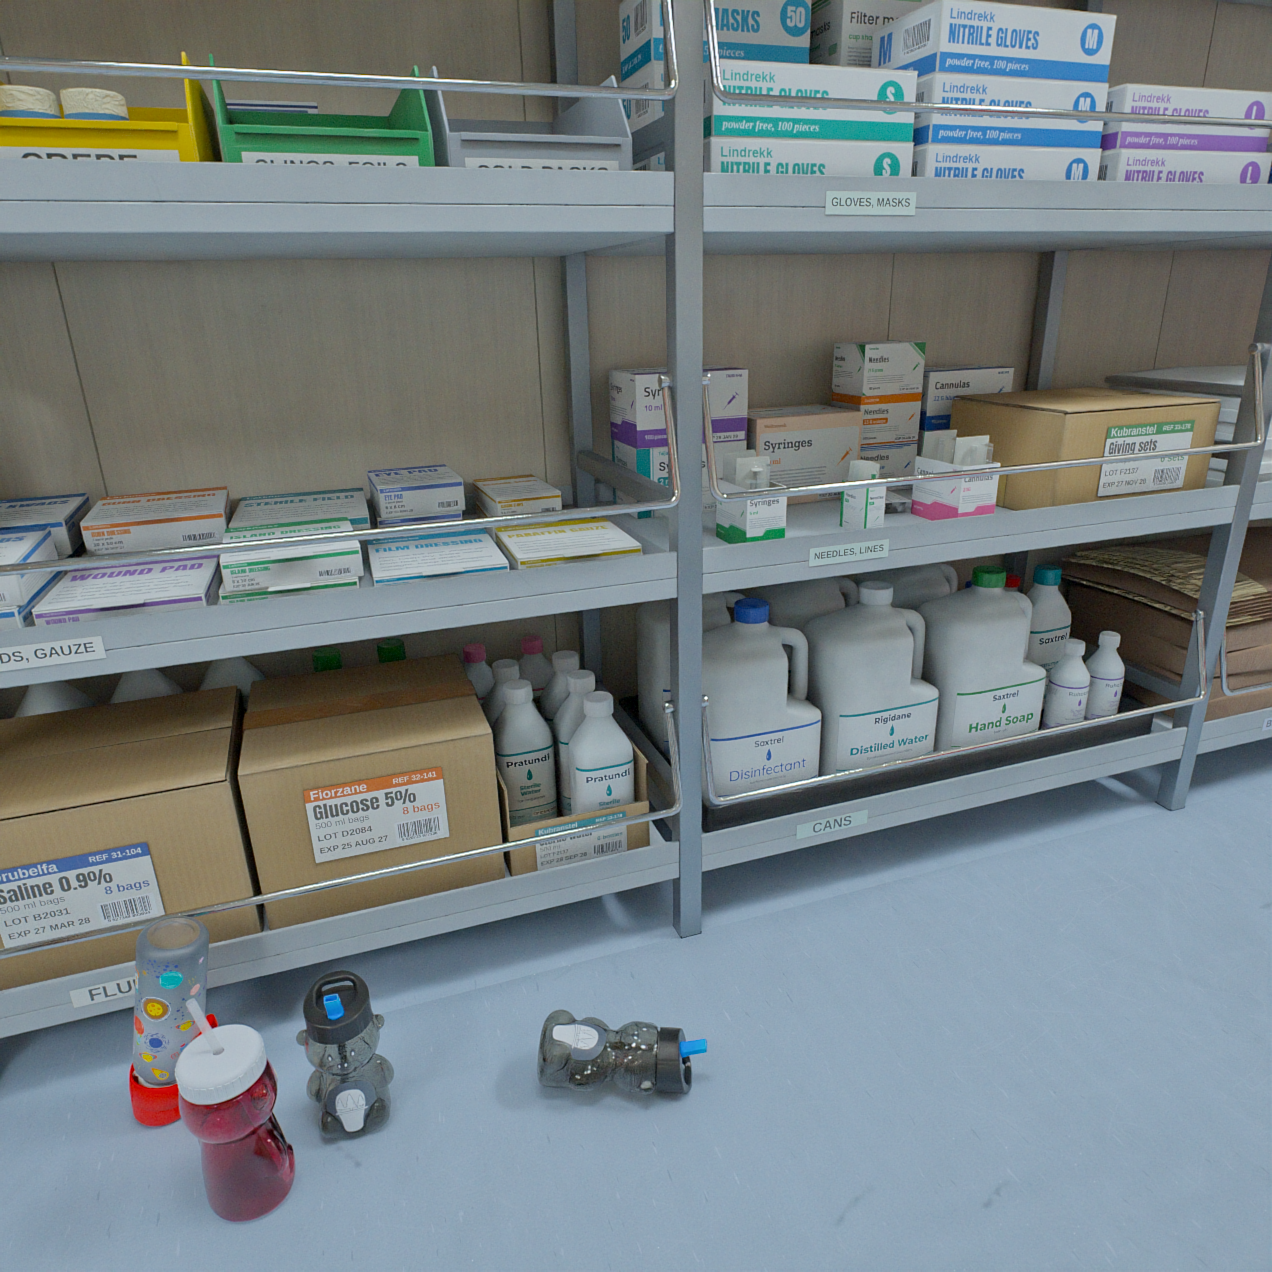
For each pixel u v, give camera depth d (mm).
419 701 1112
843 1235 809
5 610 834
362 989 898
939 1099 943
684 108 850
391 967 1153
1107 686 1418
